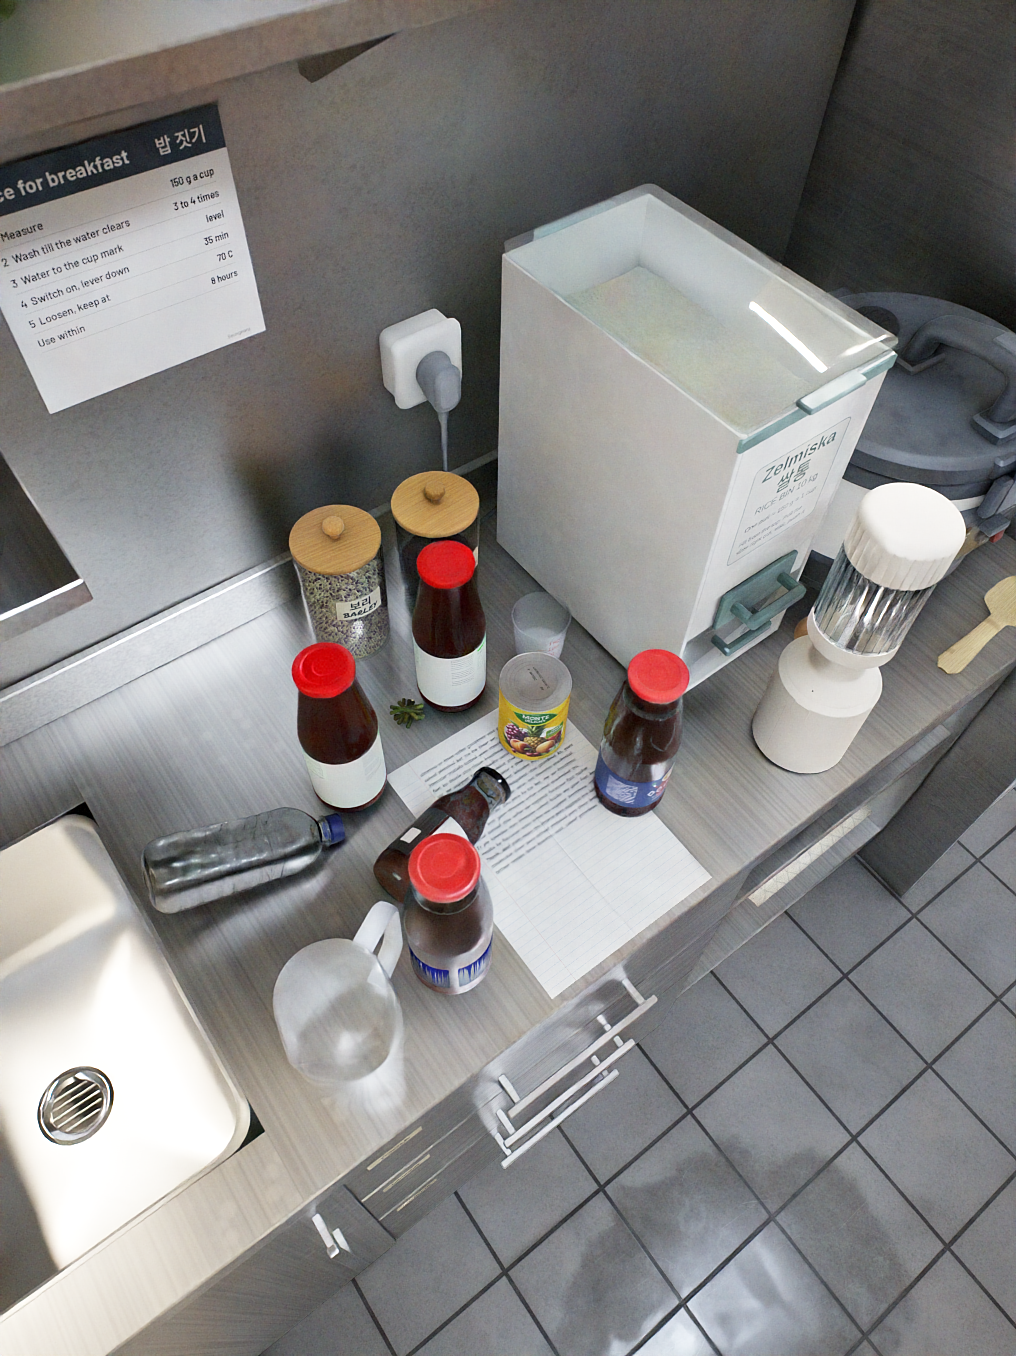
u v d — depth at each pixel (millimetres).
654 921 948
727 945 1652
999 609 1183
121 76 431
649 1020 1442
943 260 1158
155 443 914
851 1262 1524
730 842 999
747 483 819
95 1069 1058
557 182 995
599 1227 1544
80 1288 764
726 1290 1498
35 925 1093
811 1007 1752
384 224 902
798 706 960
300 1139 829
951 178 1101
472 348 1086
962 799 1596
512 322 941
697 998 1757
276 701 1088
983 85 1023
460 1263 1511
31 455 844
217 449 964
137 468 921
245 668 1113
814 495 932
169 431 914
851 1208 1567
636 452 883
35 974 1112
